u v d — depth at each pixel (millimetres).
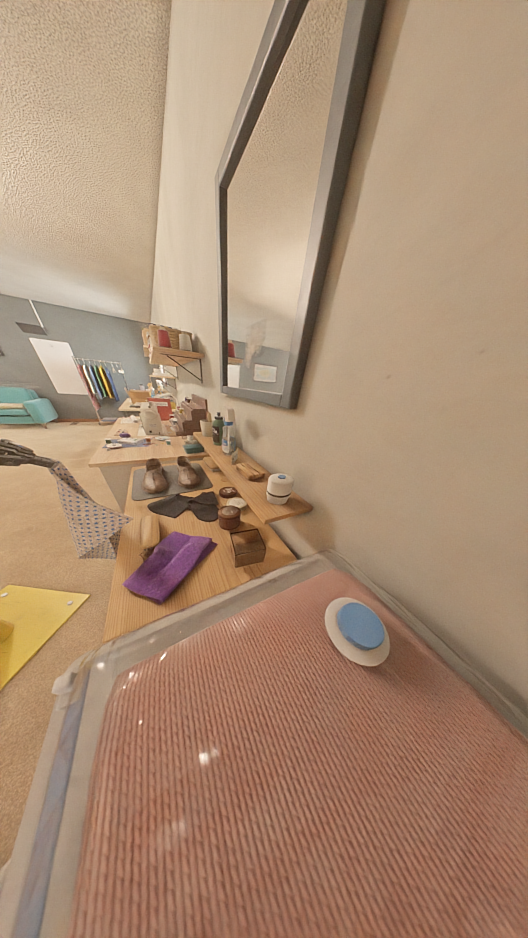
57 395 3658
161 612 371
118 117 742
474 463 188
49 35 572
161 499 684
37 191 1088
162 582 415
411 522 252
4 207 1222
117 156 876
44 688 660
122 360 3769
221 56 382
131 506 660
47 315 3061
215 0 364
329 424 338
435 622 252
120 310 3029
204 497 716
